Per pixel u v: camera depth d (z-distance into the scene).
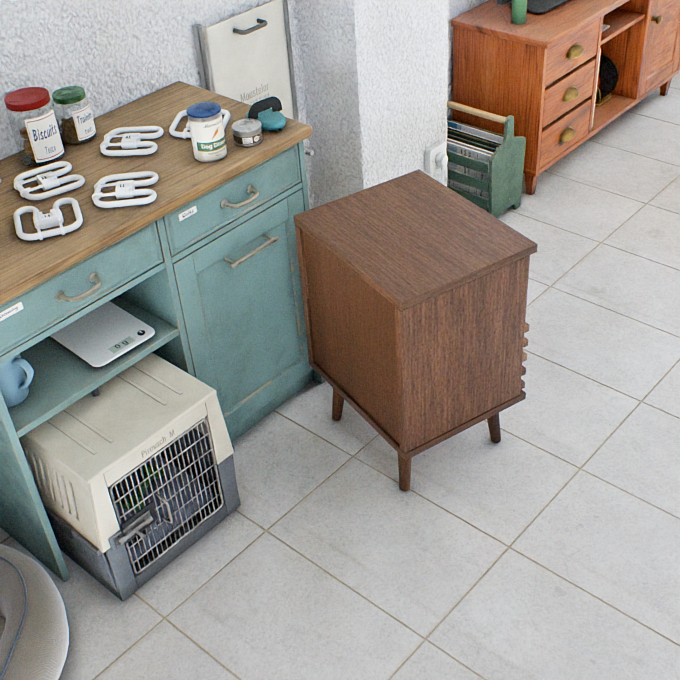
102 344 2.196
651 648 2.061
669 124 4.006
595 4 3.437
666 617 2.120
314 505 2.438
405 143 3.102
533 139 3.438
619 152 3.837
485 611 2.158
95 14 2.319
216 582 2.264
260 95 2.807
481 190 3.422
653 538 2.295
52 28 2.246
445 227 2.234
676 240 3.309
